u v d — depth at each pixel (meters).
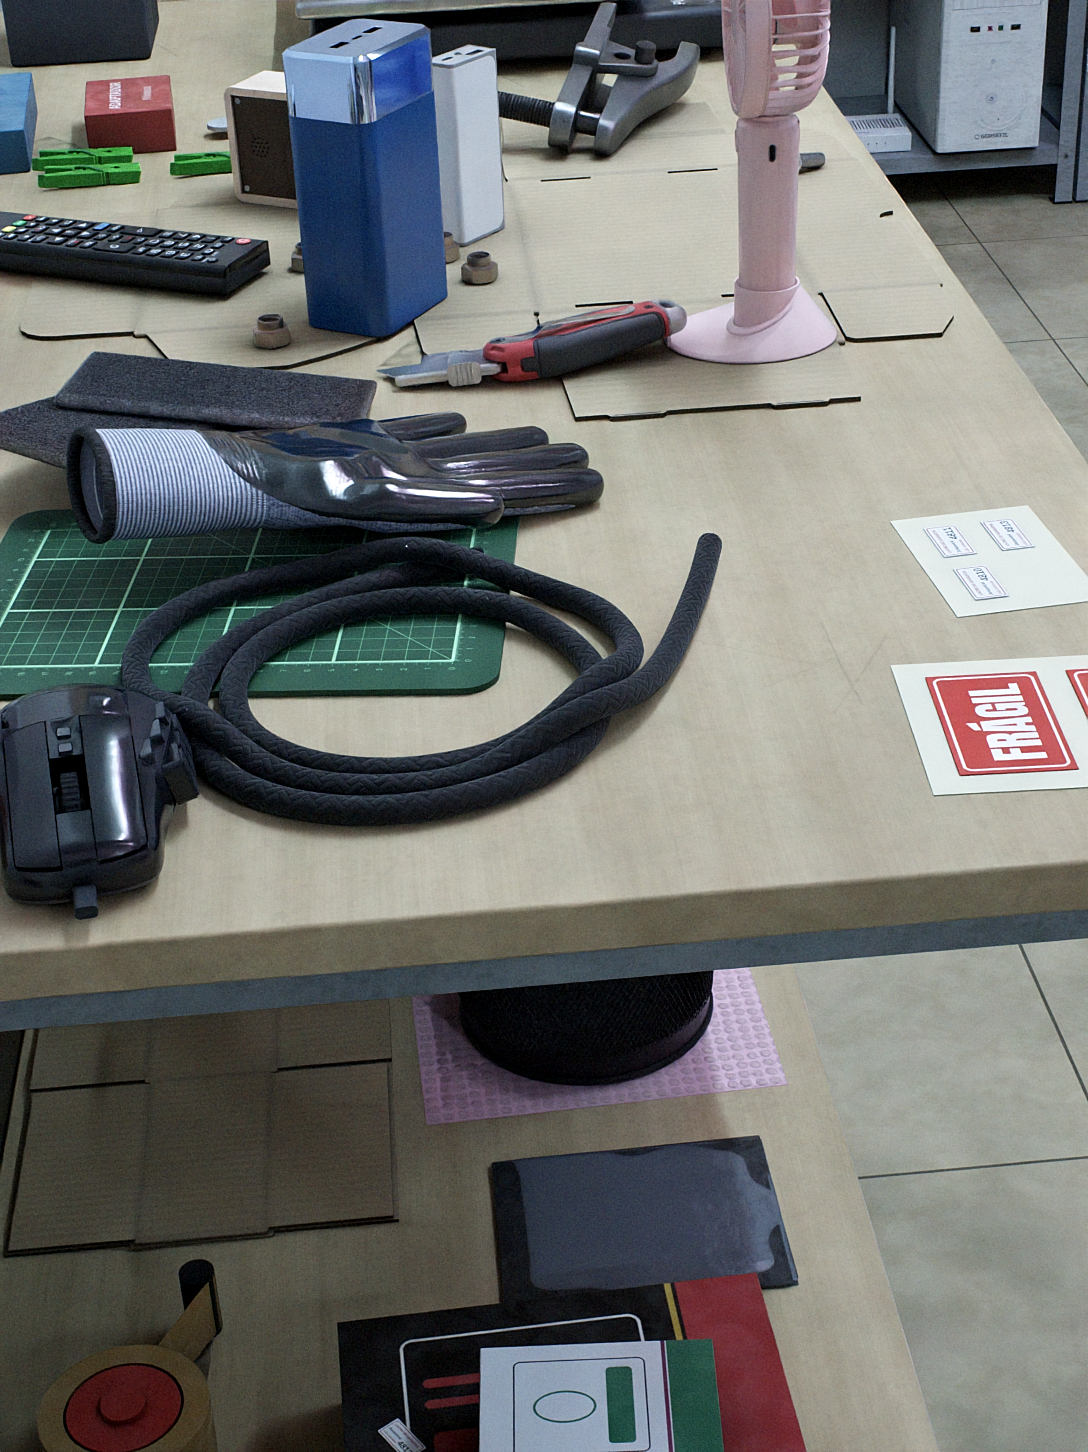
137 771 0.892
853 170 1.501
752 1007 1.865
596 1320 1.480
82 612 1.007
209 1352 1.562
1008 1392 1.718
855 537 1.047
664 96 1.601
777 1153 1.717
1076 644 0.954
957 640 0.961
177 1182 1.704
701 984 1.799
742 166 1.201
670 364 1.226
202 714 0.889
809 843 0.836
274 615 0.975
